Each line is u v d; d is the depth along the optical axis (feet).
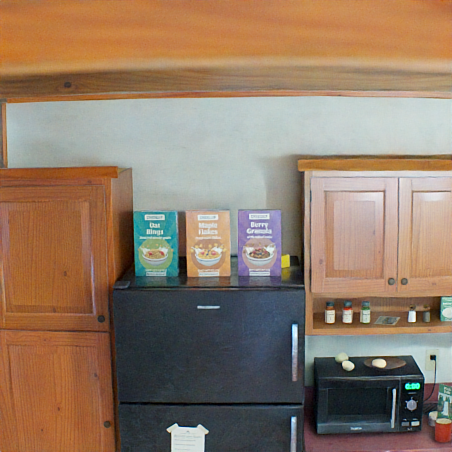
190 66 2.417
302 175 13.047
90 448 12.174
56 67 2.264
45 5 2.025
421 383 12.376
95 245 11.705
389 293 12.635
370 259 12.509
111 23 2.028
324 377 12.545
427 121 13.262
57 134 13.538
